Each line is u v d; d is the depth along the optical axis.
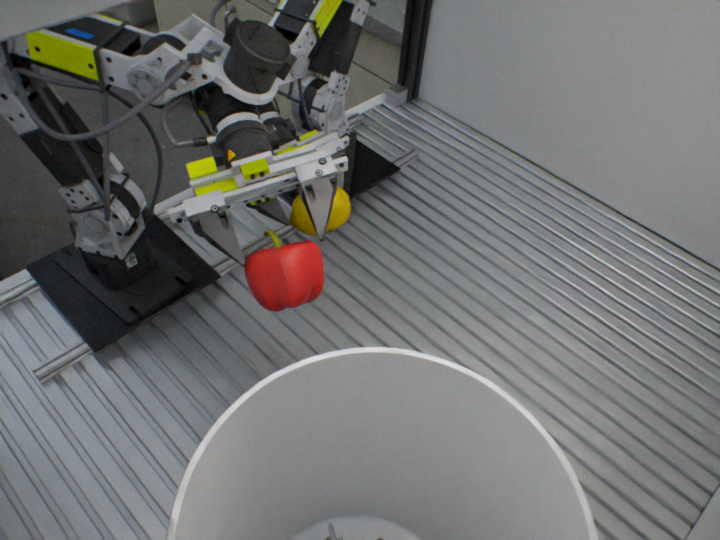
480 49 1.260
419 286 1.051
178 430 0.845
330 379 0.540
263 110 0.913
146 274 0.984
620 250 1.153
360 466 0.675
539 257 1.116
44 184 2.450
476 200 1.214
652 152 1.103
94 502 0.772
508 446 0.526
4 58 0.686
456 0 1.242
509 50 1.211
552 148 1.255
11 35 0.180
